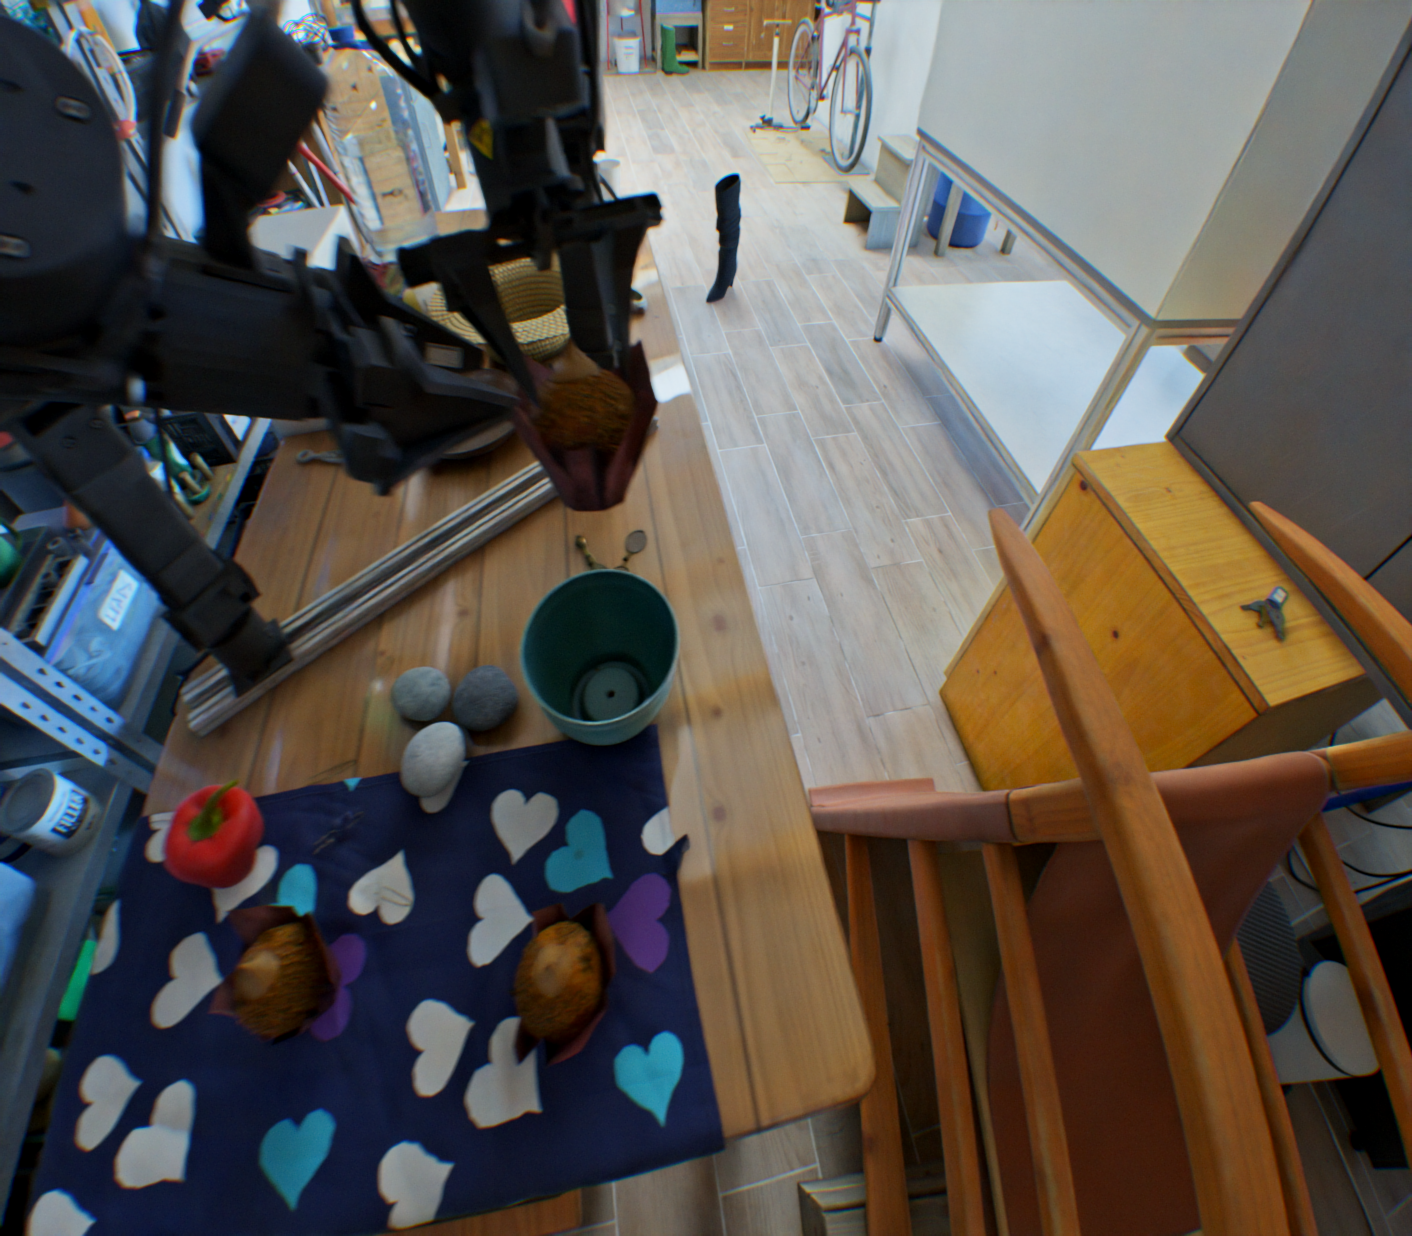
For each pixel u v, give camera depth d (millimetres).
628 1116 411
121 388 177
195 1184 375
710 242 3101
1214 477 885
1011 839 462
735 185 2384
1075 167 1288
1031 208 1456
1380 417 632
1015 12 1384
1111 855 343
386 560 702
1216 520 849
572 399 321
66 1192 362
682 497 796
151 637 1116
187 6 128
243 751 575
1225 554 807
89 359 148
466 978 462
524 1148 398
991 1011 567
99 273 133
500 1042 431
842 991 459
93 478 364
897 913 1187
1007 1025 573
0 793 840
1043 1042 432
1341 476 691
